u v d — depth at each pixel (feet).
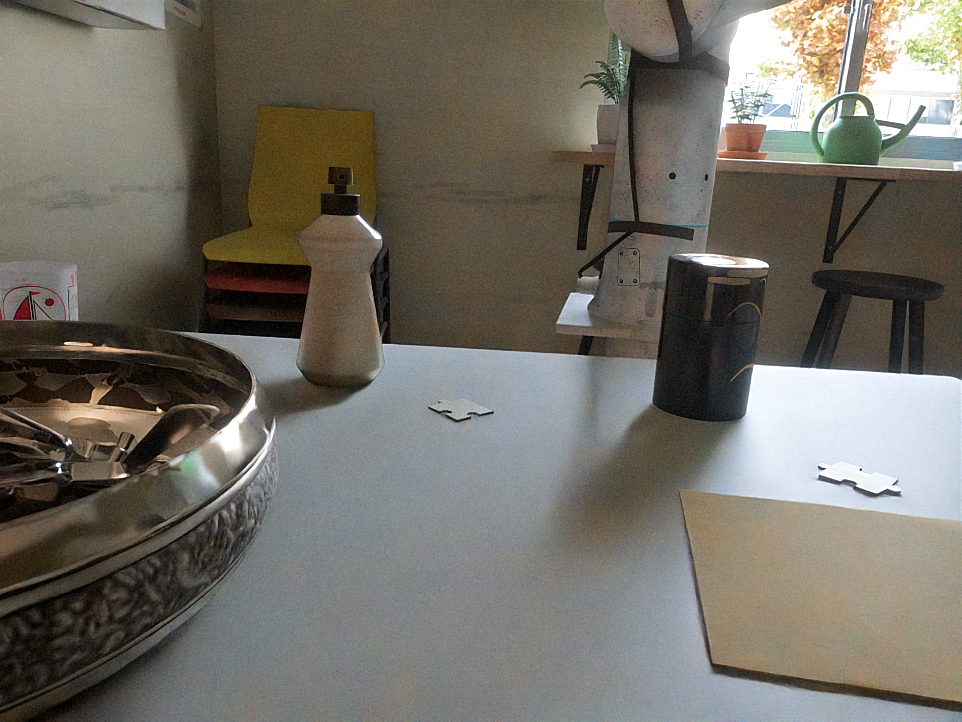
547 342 8.128
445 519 1.313
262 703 0.860
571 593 1.109
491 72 7.418
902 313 6.793
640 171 2.910
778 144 7.567
